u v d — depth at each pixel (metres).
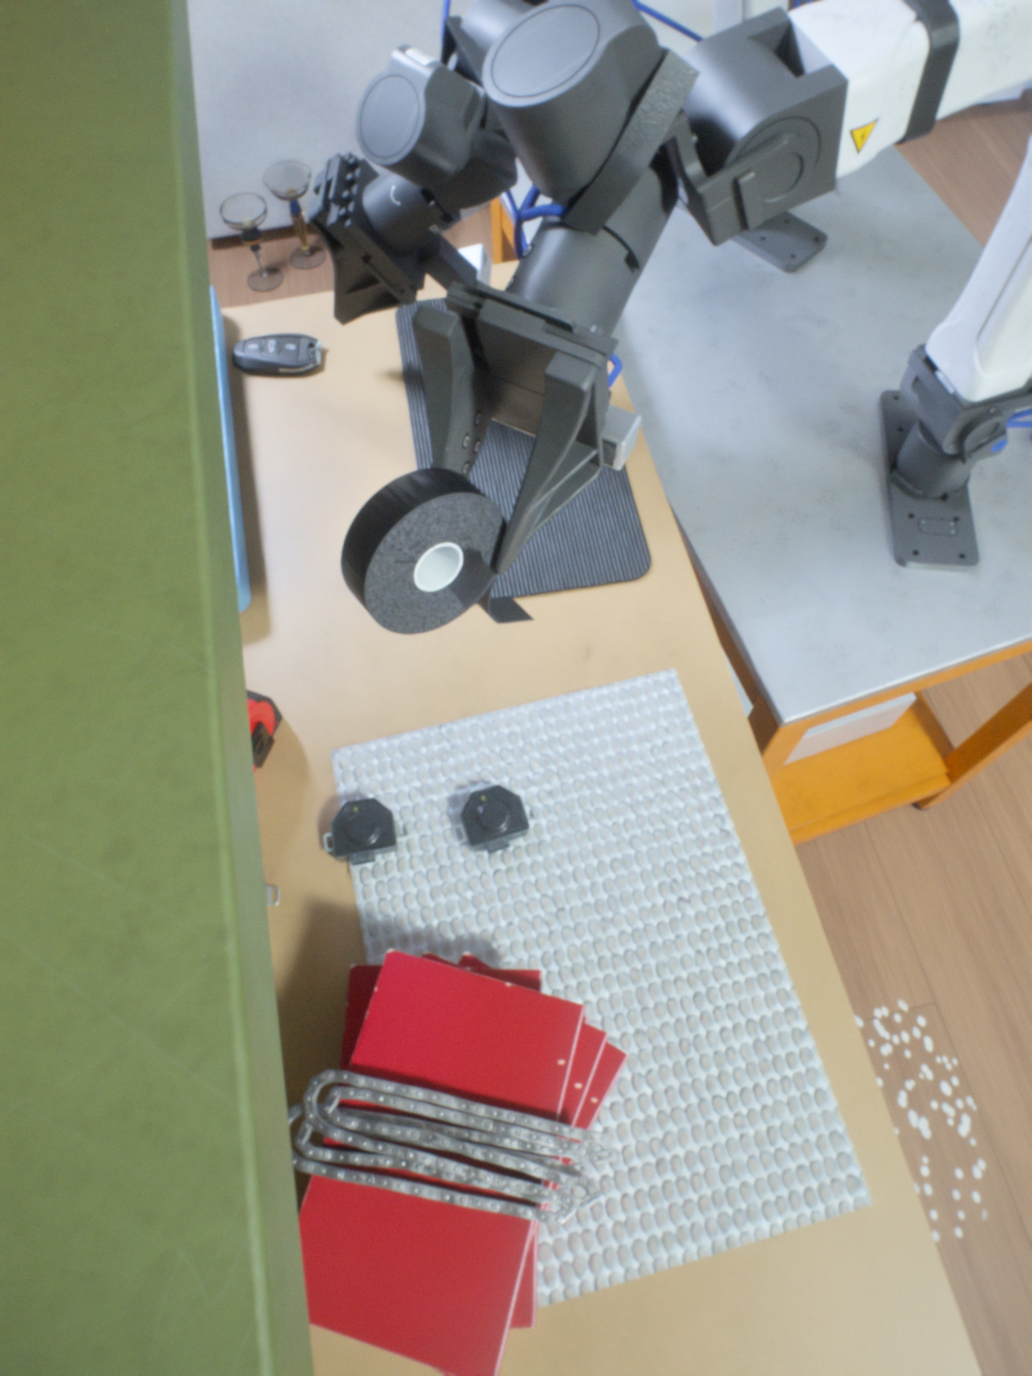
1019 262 0.577
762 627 0.753
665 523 0.726
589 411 0.415
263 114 1.748
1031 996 1.275
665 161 0.427
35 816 0.142
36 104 0.227
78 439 0.176
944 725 1.465
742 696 1.217
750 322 0.912
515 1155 0.446
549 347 0.385
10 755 0.146
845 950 1.308
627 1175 0.517
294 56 1.667
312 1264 0.432
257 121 1.757
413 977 0.493
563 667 0.668
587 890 0.594
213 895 0.136
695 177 0.411
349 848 0.591
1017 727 1.100
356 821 0.596
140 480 0.171
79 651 0.155
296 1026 0.559
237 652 0.172
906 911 1.332
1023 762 1.434
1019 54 0.420
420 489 0.421
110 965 0.131
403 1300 0.425
